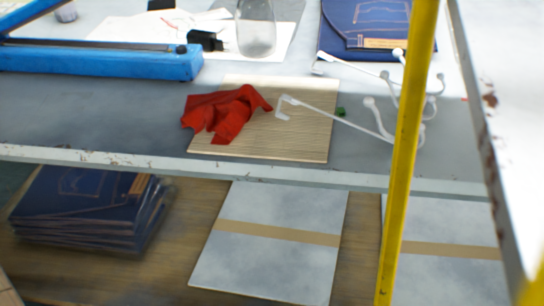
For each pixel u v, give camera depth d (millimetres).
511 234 227
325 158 887
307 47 1234
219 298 1351
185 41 1275
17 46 1177
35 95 1106
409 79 553
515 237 222
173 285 1391
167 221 1585
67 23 1407
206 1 1493
